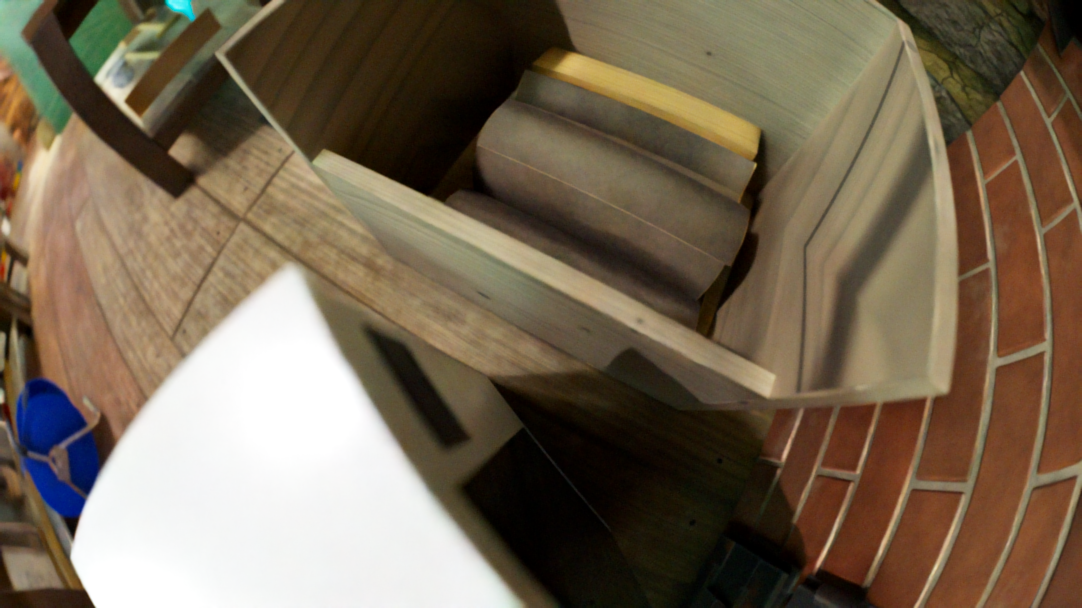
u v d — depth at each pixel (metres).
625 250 0.445
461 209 0.451
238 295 0.599
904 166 0.196
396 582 0.085
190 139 0.735
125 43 0.714
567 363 0.565
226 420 0.098
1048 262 0.114
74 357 0.542
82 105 0.285
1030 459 0.086
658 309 0.413
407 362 0.175
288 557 0.085
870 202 0.235
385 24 0.327
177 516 0.085
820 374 0.220
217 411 0.098
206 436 0.095
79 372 0.530
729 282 0.543
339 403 0.101
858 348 0.191
